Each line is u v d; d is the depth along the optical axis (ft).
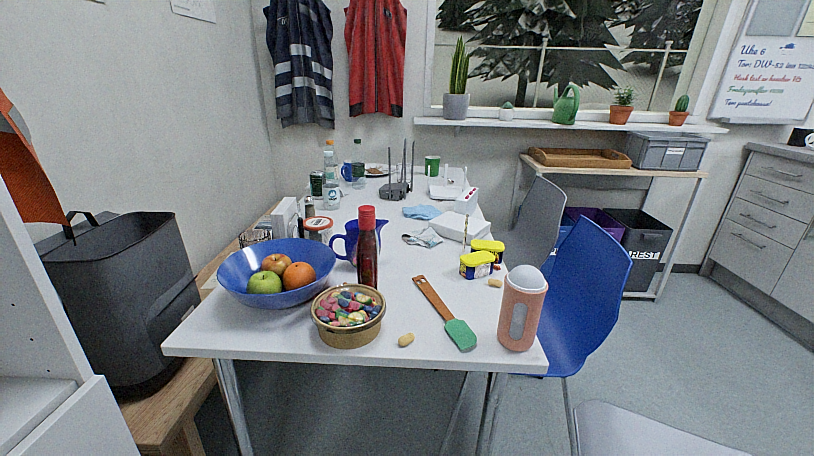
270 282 2.465
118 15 3.422
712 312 6.540
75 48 3.009
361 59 6.110
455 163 7.064
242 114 5.901
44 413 1.660
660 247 6.367
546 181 5.086
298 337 2.272
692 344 5.729
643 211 7.083
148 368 2.786
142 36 3.726
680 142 5.587
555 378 5.009
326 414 4.392
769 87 6.227
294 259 2.981
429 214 4.208
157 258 2.836
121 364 2.668
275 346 2.193
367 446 4.028
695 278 7.659
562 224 6.891
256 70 6.344
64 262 2.316
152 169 3.938
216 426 4.209
